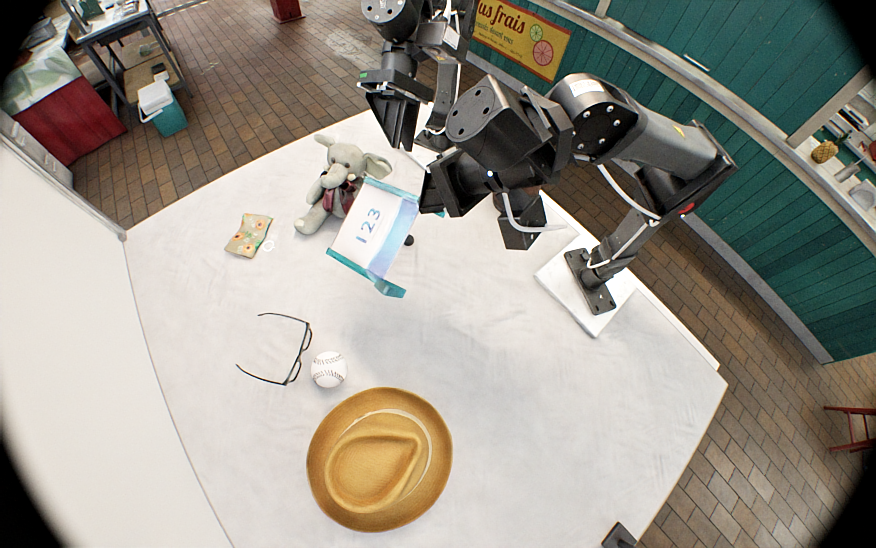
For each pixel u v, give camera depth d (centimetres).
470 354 63.7
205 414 52.0
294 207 78.2
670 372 64.8
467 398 59.3
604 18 175.2
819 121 109.9
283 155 87.4
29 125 145.5
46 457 22.9
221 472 47.4
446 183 33.5
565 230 82.5
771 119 130.4
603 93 23.3
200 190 78.6
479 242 77.8
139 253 67.1
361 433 44.6
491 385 60.9
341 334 63.3
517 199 33.6
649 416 59.5
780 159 135.6
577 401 60.4
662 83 170.8
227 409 53.2
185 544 33.5
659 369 65.0
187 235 71.1
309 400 56.1
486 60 277.1
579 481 52.6
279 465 49.7
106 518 25.4
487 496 50.6
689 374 64.8
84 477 26.2
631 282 74.4
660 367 65.3
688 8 132.5
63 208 48.7
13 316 27.6
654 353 66.9
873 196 105.8
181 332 59.2
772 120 130.2
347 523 45.2
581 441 56.5
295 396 56.2
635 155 28.5
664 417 59.5
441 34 33.2
